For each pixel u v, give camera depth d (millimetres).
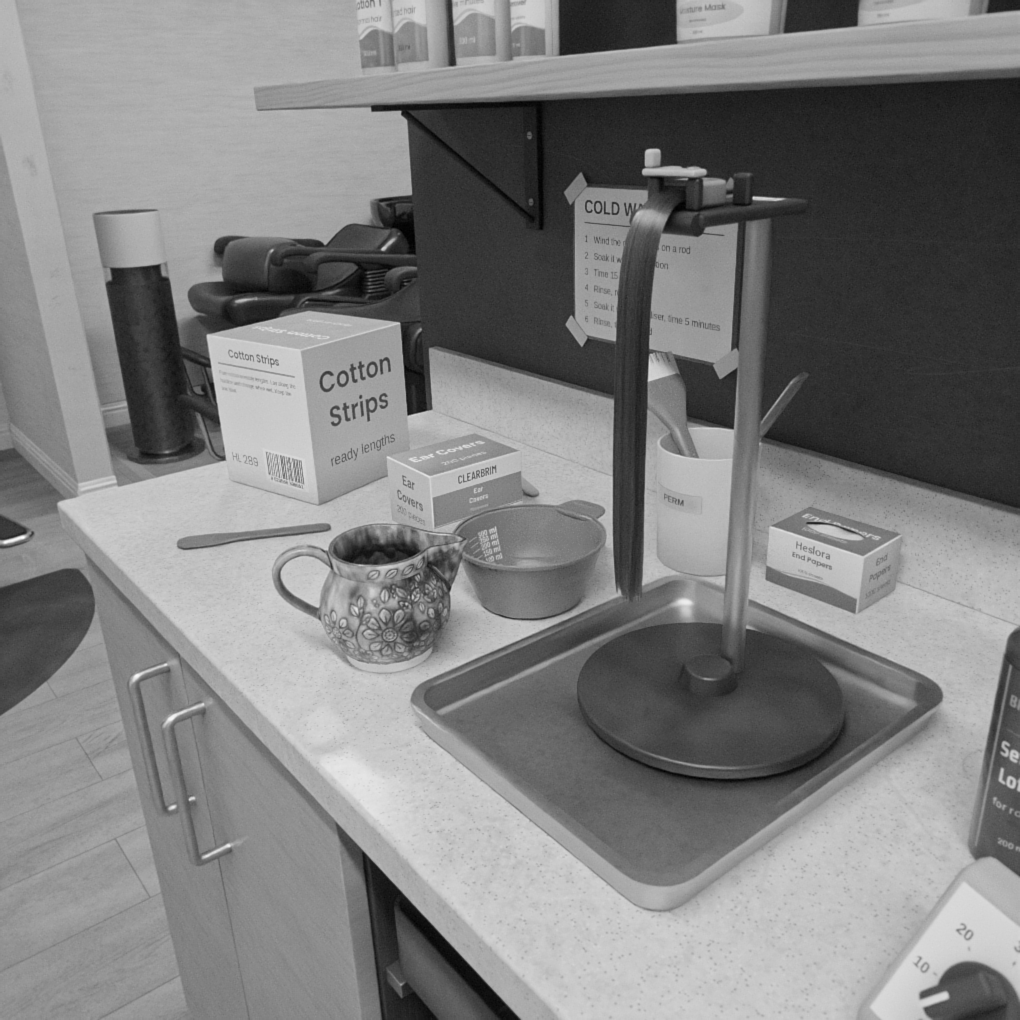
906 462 805
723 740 599
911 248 753
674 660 683
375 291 4234
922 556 798
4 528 2780
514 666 696
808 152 801
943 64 471
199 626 792
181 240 4325
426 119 1206
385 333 1057
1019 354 709
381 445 1088
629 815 558
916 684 639
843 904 496
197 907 1122
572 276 1070
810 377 858
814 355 849
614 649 705
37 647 2507
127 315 3665
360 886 696
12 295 3399
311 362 978
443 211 1230
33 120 2969
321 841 697
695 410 978
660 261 956
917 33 477
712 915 492
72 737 2149
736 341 913
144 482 1115
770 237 553
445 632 770
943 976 389
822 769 590
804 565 798
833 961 463
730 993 448
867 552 761
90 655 2479
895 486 800
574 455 1124
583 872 523
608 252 1010
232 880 948
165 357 3765
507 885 516
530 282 1130
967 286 726
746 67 558
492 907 502
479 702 670
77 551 3089
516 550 856
